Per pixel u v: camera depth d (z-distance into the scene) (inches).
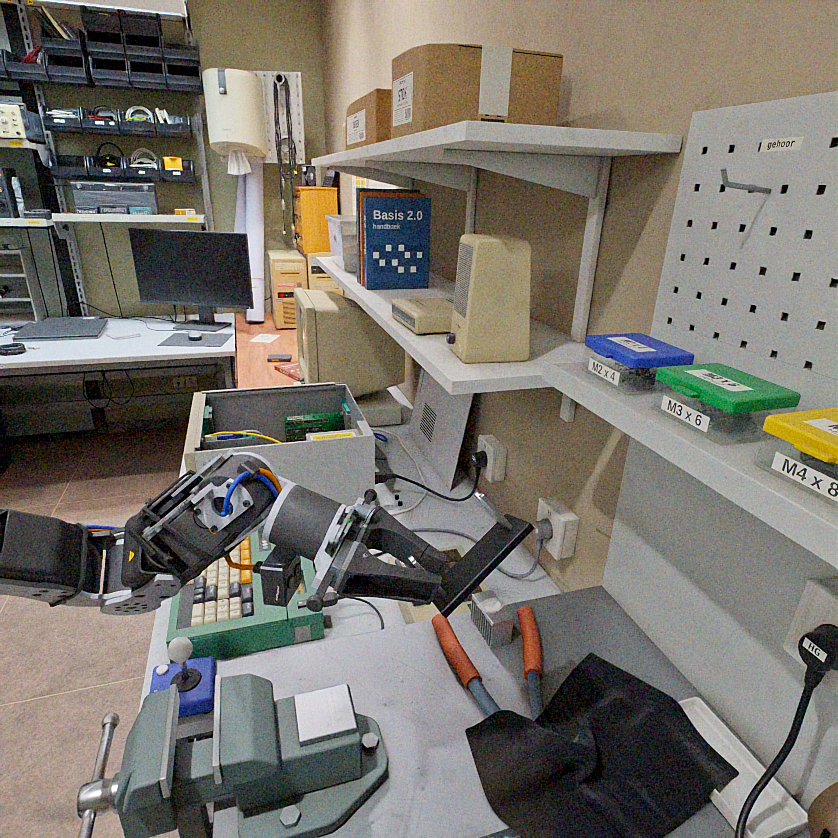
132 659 71.03
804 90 20.76
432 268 62.66
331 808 21.37
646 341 25.32
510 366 30.23
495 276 28.81
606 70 31.30
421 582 18.51
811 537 14.77
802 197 20.28
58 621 76.70
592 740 23.33
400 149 32.32
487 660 29.08
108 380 128.91
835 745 21.03
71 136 109.70
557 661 29.15
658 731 24.80
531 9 38.12
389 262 50.32
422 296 48.55
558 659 29.27
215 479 18.58
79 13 103.12
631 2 28.93
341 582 17.71
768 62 22.02
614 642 30.49
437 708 26.32
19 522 19.77
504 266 28.70
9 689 66.39
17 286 112.29
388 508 51.29
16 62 93.61
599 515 35.99
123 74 98.47
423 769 23.55
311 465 47.42
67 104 107.63
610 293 32.80
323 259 69.95
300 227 114.12
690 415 20.18
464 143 25.08
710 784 22.55
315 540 18.58
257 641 34.82
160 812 20.01
